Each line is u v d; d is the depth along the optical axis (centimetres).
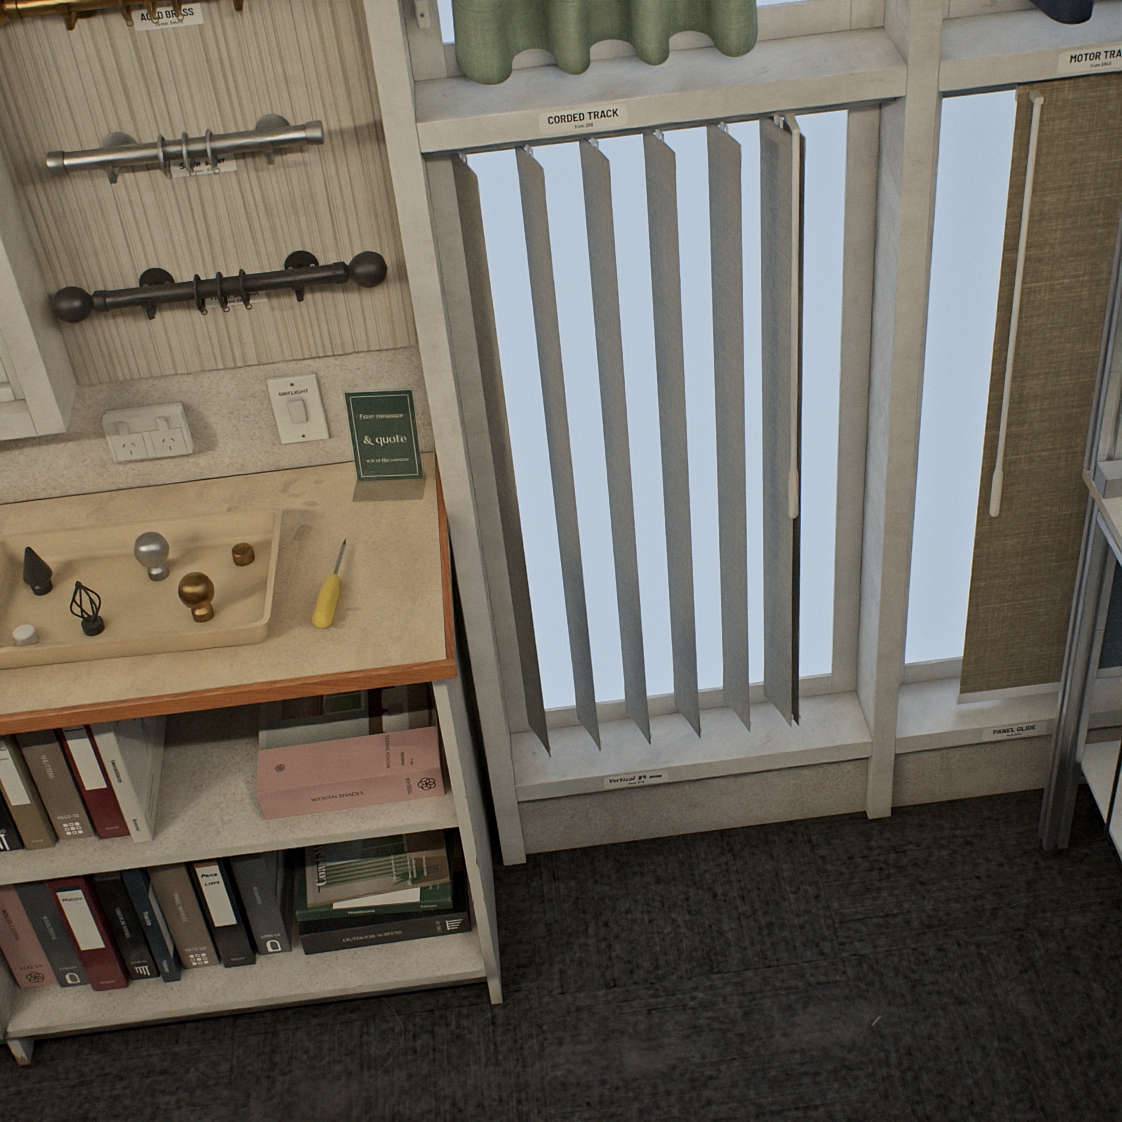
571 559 260.0
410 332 238.6
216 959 266.7
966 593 280.7
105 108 213.3
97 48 208.3
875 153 226.4
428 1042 267.5
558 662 281.8
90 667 222.9
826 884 285.1
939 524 270.5
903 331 230.5
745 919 280.9
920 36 203.5
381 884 267.6
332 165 221.3
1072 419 248.8
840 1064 258.5
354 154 220.6
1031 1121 248.7
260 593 231.3
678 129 221.4
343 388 245.2
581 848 295.4
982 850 288.0
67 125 214.3
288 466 253.1
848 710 288.3
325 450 251.9
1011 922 276.1
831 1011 265.9
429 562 234.0
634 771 281.7
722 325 237.2
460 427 233.6
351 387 245.2
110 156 207.3
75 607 232.2
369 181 223.2
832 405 253.4
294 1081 263.9
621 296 237.7
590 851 294.7
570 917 284.1
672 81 207.6
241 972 266.4
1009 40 208.9
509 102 206.8
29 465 248.5
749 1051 261.5
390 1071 263.9
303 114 216.4
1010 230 227.2
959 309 244.6
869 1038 261.6
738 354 235.5
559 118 205.7
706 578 273.0
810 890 284.4
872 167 227.7
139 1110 262.2
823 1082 256.4
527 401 247.6
